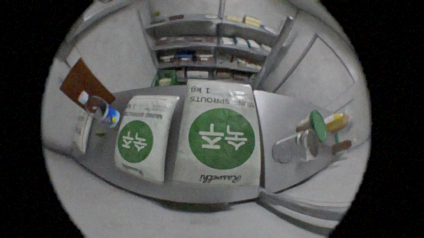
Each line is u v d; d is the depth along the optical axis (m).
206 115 0.218
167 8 0.800
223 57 1.673
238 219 0.168
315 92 0.855
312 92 0.917
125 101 0.362
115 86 0.736
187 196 0.256
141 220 0.124
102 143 0.286
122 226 0.073
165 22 0.824
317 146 0.159
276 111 0.376
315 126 0.229
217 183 0.194
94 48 0.293
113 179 0.242
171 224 0.142
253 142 0.201
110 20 0.263
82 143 0.228
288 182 0.270
